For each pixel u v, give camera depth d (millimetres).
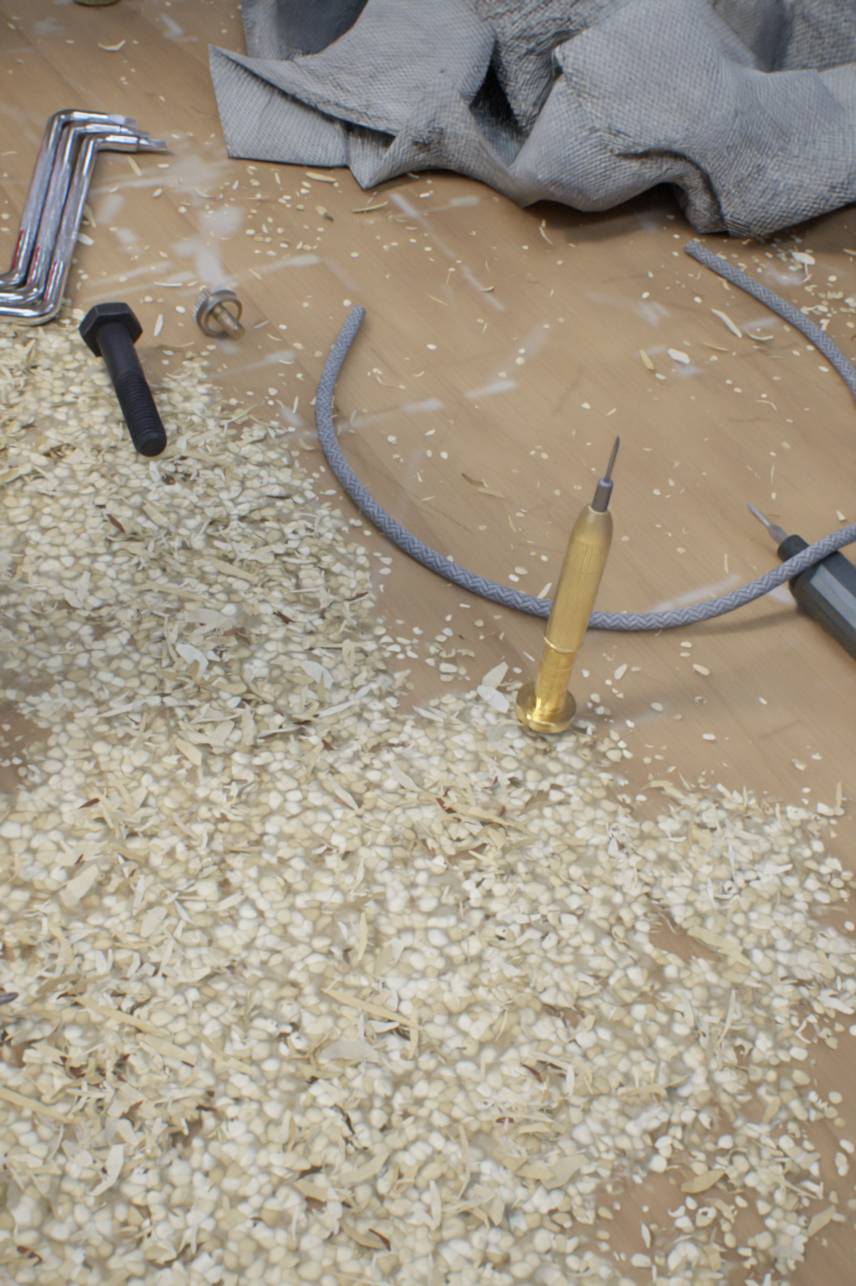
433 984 444
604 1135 422
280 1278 387
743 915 472
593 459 593
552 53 659
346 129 703
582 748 504
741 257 688
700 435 610
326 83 696
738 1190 418
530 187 649
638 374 628
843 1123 434
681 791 498
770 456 607
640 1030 443
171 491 550
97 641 507
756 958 463
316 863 465
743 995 454
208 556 535
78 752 479
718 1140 427
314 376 602
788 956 465
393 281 646
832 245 703
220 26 753
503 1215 404
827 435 619
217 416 579
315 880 461
